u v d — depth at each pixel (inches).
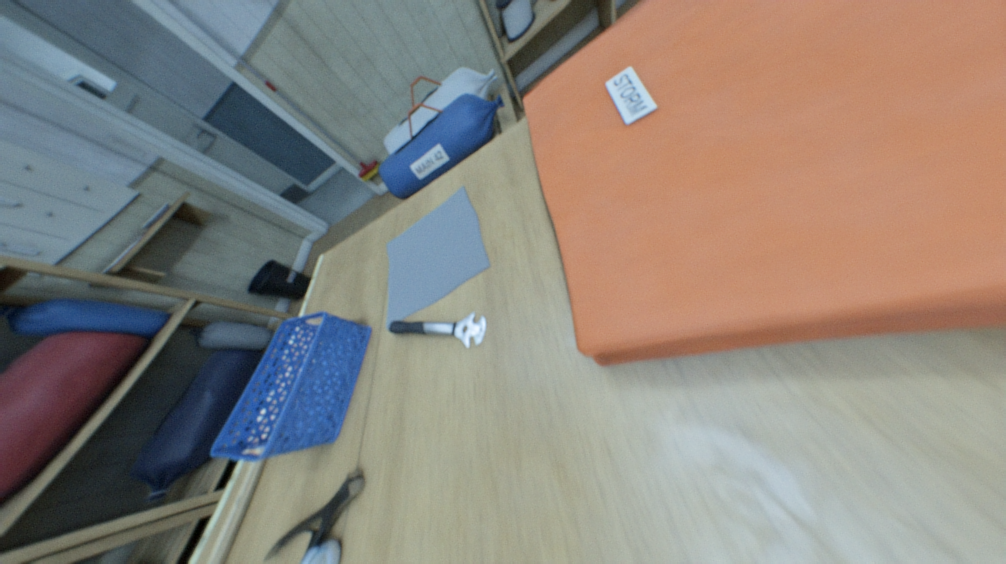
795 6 11.17
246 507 22.32
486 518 12.77
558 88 17.58
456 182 28.01
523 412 13.86
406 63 70.05
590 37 69.22
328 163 143.98
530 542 11.53
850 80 9.16
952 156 7.41
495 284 18.81
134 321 63.90
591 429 11.95
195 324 79.57
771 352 10.16
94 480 63.88
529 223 19.61
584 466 11.54
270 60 68.03
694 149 10.65
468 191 26.01
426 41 67.16
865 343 9.35
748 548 8.81
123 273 72.07
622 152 12.51
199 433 63.35
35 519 59.61
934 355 8.80
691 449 10.12
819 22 10.40
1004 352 8.46
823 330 8.81
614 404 11.88
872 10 9.73
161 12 62.18
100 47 107.38
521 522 11.96
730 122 10.35
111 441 66.21
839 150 8.42
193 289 83.22
